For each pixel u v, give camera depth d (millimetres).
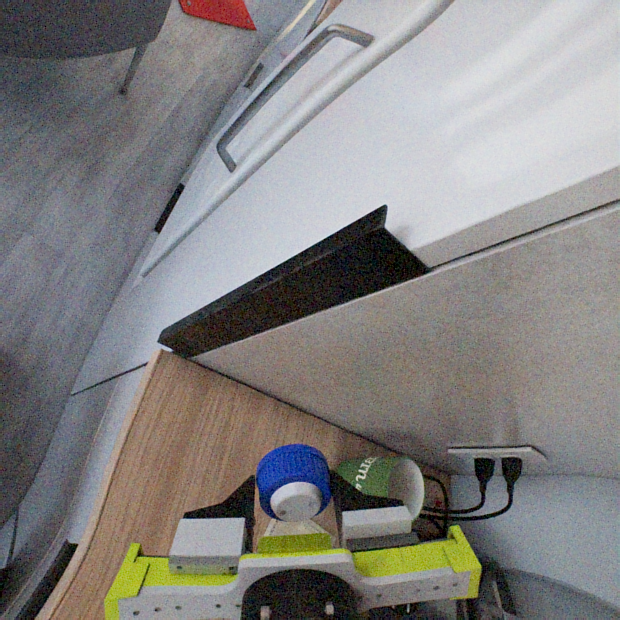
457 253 176
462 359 265
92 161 1291
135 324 660
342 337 278
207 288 418
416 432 468
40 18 896
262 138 552
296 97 519
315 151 361
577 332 204
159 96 1546
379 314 236
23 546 554
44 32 919
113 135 1367
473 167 174
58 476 625
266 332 301
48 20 907
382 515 200
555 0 187
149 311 616
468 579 170
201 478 387
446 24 280
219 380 427
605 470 461
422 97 248
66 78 1282
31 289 1073
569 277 167
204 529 193
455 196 174
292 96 545
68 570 299
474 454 479
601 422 315
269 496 243
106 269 1252
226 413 423
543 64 168
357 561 182
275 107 604
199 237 593
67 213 1197
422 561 178
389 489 508
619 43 144
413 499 477
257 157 535
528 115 160
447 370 287
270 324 287
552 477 551
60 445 758
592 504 498
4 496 917
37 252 1106
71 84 1289
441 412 378
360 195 247
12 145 1117
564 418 325
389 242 177
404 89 276
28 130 1157
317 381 381
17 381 990
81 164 1260
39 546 479
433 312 221
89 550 298
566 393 277
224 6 1952
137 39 1141
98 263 1238
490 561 467
